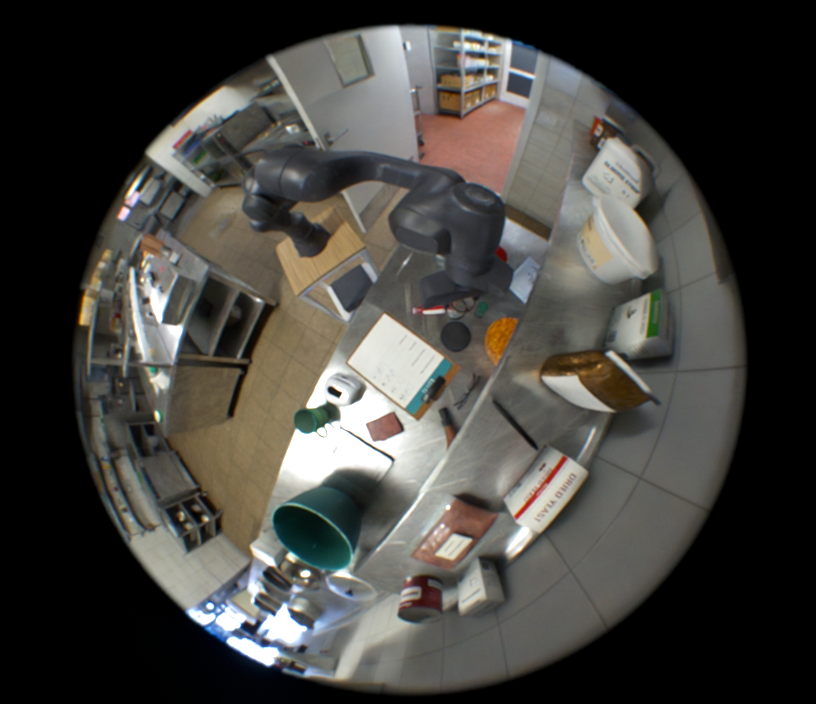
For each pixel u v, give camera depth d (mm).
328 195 307
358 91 539
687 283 154
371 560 376
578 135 391
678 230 147
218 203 2170
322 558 525
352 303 1450
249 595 1130
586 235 329
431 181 276
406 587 324
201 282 902
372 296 760
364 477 702
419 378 720
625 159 167
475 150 1729
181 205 2593
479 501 367
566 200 386
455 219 246
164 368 907
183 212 2468
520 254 717
